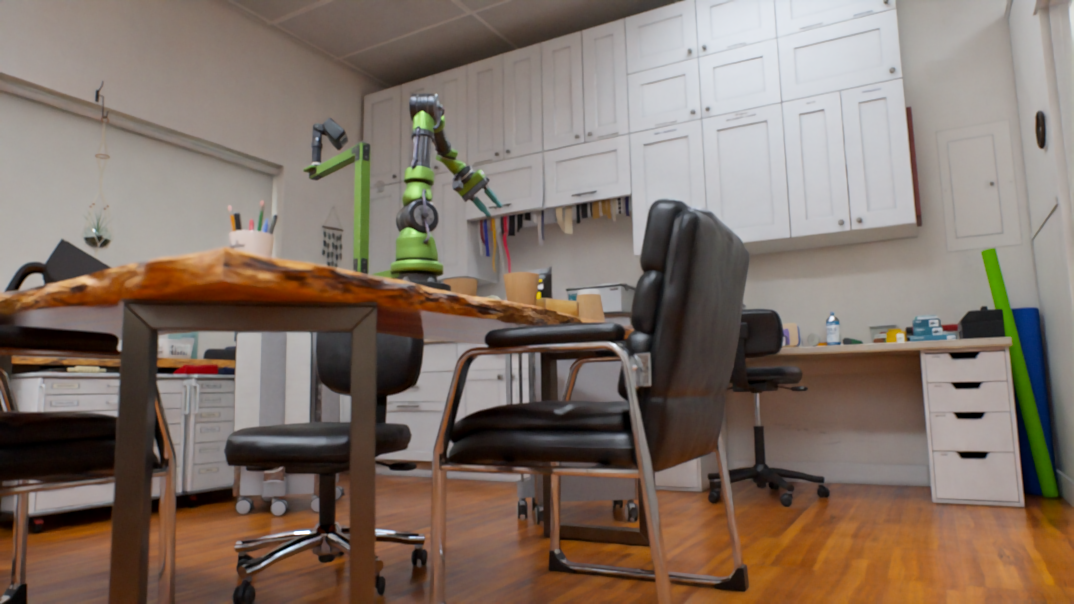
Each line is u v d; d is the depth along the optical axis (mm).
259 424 3170
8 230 3331
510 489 3943
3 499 2924
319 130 2124
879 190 3557
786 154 3799
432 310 1461
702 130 4064
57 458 1432
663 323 1468
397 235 5114
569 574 2079
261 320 1251
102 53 3704
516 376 4224
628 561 2221
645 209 4179
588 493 2902
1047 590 1797
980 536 2441
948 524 2662
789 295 4100
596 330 1465
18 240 3364
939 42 3834
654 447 1462
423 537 2212
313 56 5036
